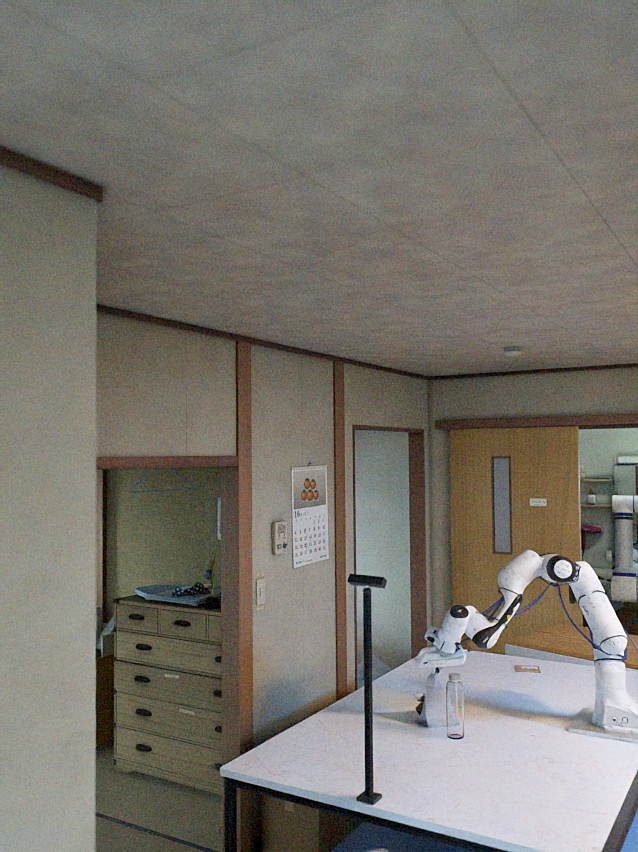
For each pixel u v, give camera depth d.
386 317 3.102
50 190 1.482
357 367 4.537
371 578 2.356
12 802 1.372
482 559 5.193
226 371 3.461
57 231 1.494
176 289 2.549
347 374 4.427
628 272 2.365
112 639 4.838
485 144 1.378
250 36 1.017
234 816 2.597
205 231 1.896
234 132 1.318
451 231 1.914
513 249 2.087
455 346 3.953
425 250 2.090
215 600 4.245
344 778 2.503
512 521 5.095
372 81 1.142
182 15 0.967
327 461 4.226
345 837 3.585
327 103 1.212
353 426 4.465
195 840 3.680
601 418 4.815
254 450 3.632
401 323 3.247
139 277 2.375
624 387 4.805
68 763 1.482
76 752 1.500
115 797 4.153
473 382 5.308
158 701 4.356
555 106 1.230
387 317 3.102
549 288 2.584
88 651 1.533
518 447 5.089
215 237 1.948
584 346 3.995
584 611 2.961
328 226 1.863
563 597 4.914
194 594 4.416
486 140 1.361
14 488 1.393
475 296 2.705
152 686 4.366
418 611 5.337
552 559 2.923
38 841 1.418
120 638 4.519
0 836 1.349
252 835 3.515
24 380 1.418
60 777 1.465
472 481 5.244
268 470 3.728
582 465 6.610
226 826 2.590
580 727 2.905
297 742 2.821
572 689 3.426
